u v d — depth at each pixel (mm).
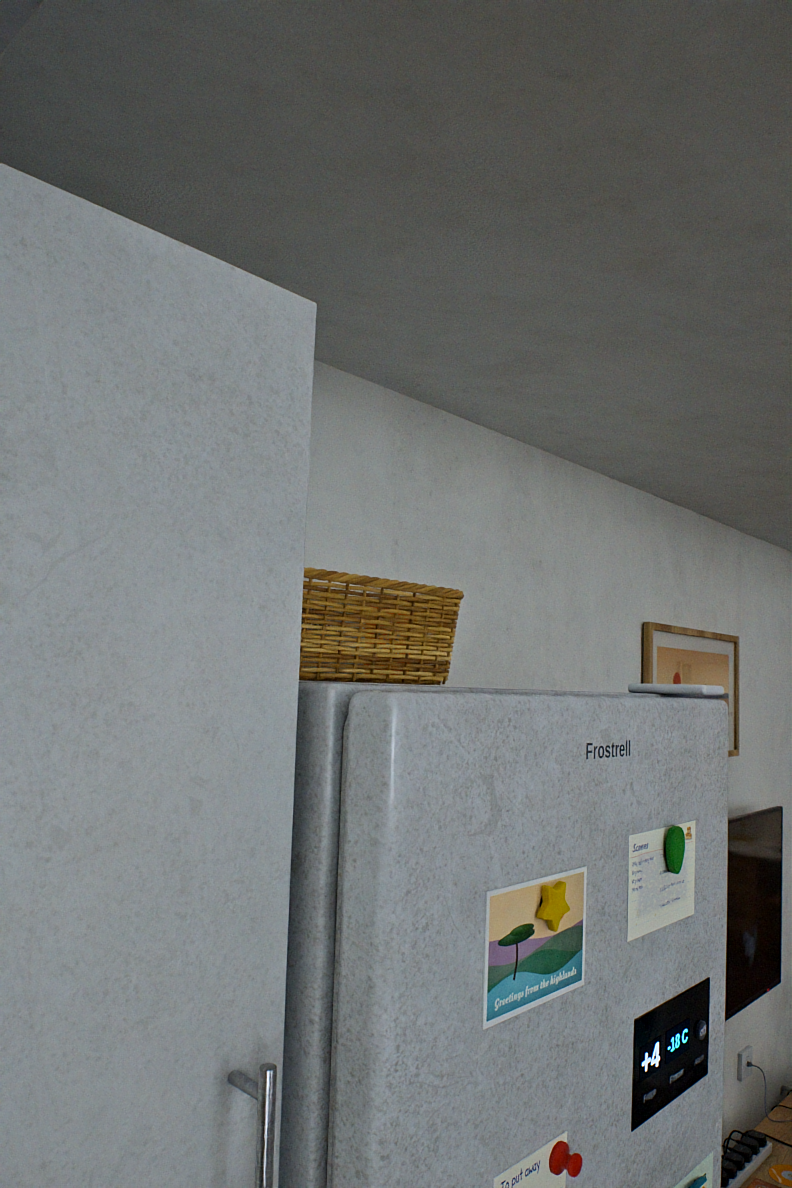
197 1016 550
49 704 488
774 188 886
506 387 1532
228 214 984
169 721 546
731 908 2349
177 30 694
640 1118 807
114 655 520
